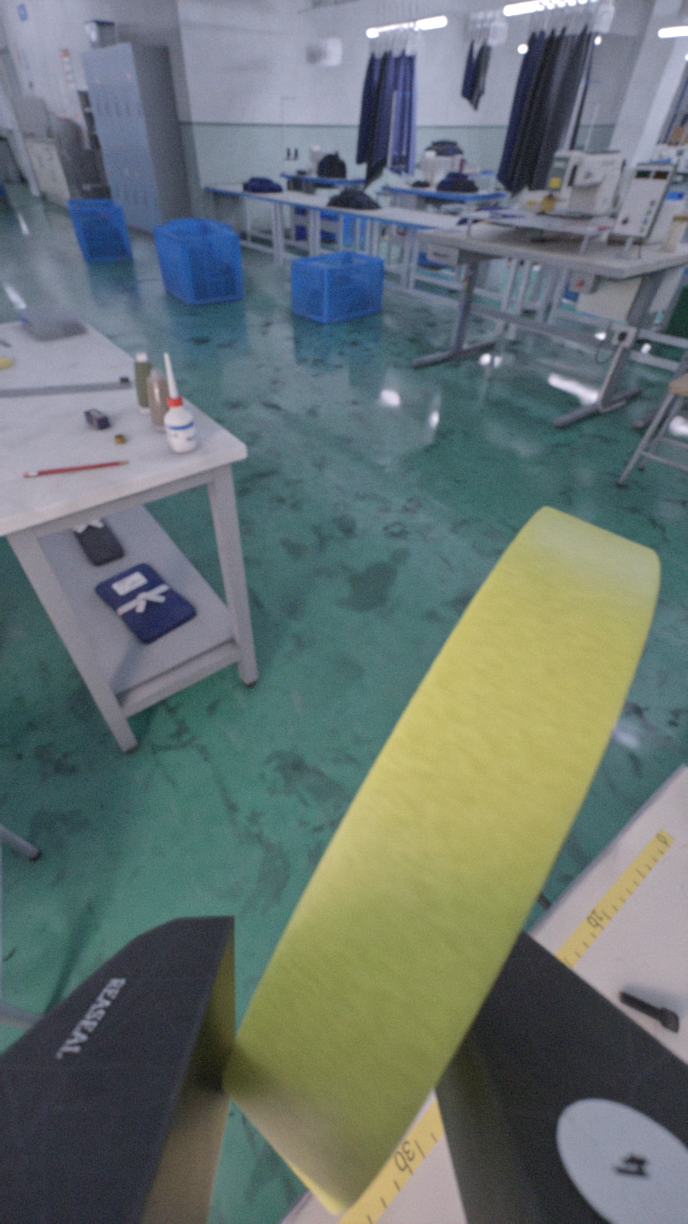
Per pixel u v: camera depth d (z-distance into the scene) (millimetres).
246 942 992
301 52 6278
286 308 4500
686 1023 332
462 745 52
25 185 12416
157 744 1309
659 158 6791
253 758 1284
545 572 64
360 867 51
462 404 2960
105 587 1428
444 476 2340
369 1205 275
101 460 876
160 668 1243
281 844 1129
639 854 407
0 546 1915
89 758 1277
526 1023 59
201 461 886
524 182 4462
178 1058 55
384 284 4710
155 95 5999
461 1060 60
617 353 2672
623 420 2820
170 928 79
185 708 1391
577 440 2631
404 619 1655
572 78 3912
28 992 933
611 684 53
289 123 6616
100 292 4849
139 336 3855
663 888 389
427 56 7187
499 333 3959
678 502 2198
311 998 52
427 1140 292
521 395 3072
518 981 66
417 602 1715
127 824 1157
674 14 7209
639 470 2398
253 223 7032
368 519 2075
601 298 2666
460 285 4633
